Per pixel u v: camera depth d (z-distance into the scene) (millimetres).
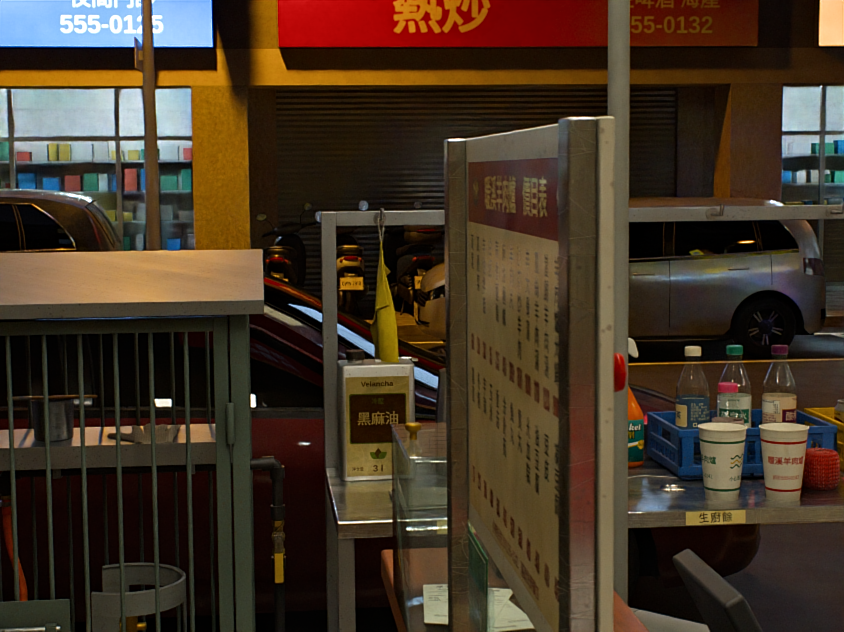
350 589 2612
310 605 5388
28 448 2722
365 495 2800
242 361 2552
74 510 5201
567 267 587
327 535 3076
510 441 800
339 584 2609
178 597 2808
